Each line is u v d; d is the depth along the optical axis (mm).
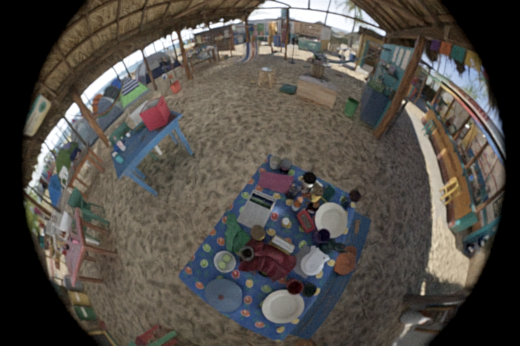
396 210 1428
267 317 458
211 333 703
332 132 2301
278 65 4471
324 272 606
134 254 1137
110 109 2777
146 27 1566
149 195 1663
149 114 1171
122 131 1552
